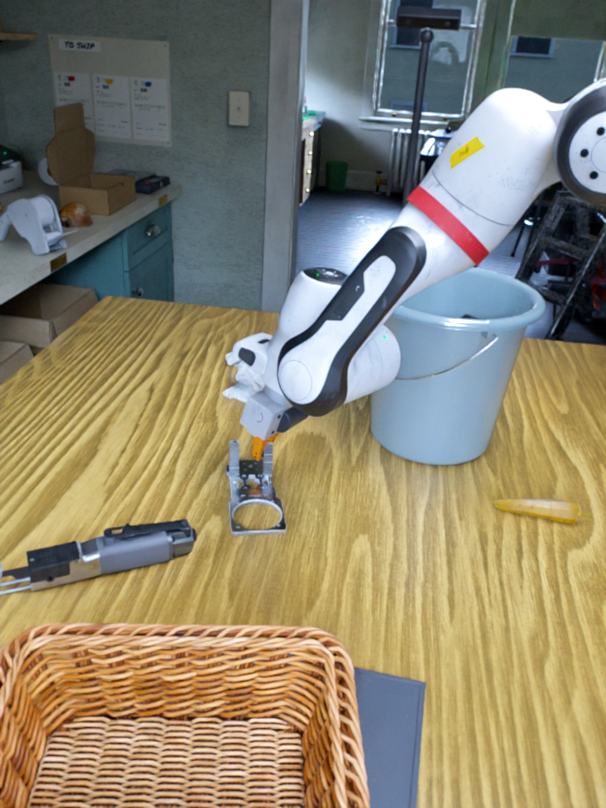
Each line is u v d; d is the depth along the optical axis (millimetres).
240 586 880
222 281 2908
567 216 3925
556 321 3660
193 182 2744
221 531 974
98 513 994
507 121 682
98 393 1311
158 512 1004
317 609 853
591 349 1640
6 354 2033
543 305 1070
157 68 2574
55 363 1414
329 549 953
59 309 2410
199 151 2687
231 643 664
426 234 742
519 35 6670
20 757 610
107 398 1296
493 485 1113
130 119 2672
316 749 625
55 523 969
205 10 2466
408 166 1497
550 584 916
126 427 1208
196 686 682
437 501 1066
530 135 680
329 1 6808
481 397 1085
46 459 1107
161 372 1405
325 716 637
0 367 1874
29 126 2751
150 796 621
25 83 2680
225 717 701
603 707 749
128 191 2358
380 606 863
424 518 1026
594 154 603
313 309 905
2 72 2675
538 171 704
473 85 6913
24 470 1077
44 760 642
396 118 7219
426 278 757
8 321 2102
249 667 681
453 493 1087
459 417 1095
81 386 1332
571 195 3825
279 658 684
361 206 6785
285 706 694
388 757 681
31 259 1785
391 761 677
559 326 3674
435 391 1072
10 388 1309
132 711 685
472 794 654
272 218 2738
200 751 659
